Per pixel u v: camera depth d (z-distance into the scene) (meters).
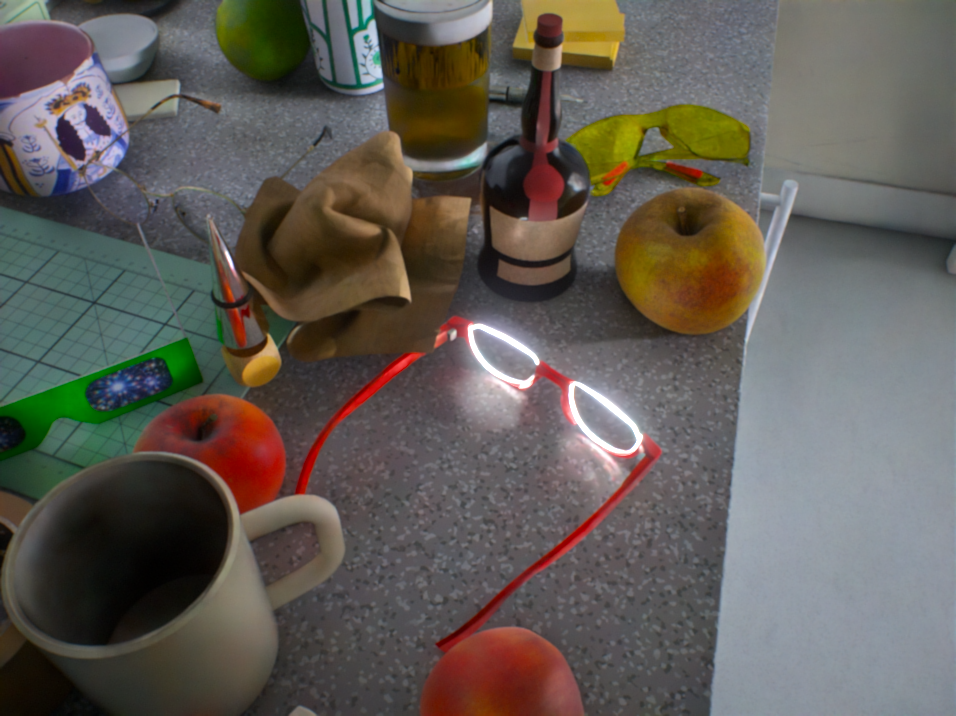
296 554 0.418
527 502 0.436
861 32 1.671
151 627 0.388
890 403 1.632
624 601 0.401
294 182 0.606
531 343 0.506
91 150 0.570
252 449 0.397
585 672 0.380
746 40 0.729
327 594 0.404
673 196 0.485
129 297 0.530
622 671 0.380
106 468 0.337
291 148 0.632
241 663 0.342
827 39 1.697
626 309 0.524
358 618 0.396
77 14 0.763
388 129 0.647
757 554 1.428
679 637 0.390
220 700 0.344
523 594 0.404
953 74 1.683
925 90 1.719
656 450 0.424
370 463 0.452
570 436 0.463
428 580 0.409
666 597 0.402
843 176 1.902
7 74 0.602
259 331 0.456
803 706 1.267
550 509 0.433
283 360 0.499
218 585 0.304
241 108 0.666
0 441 0.443
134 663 0.295
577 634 0.391
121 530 0.364
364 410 0.475
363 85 0.664
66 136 0.554
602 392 0.482
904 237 1.938
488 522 0.429
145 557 0.383
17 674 0.341
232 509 0.323
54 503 0.329
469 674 0.311
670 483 0.443
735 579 1.399
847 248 1.915
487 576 0.410
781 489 1.509
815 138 1.854
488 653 0.317
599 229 0.572
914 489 1.508
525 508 0.434
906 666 1.305
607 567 0.412
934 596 1.378
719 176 0.608
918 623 1.349
